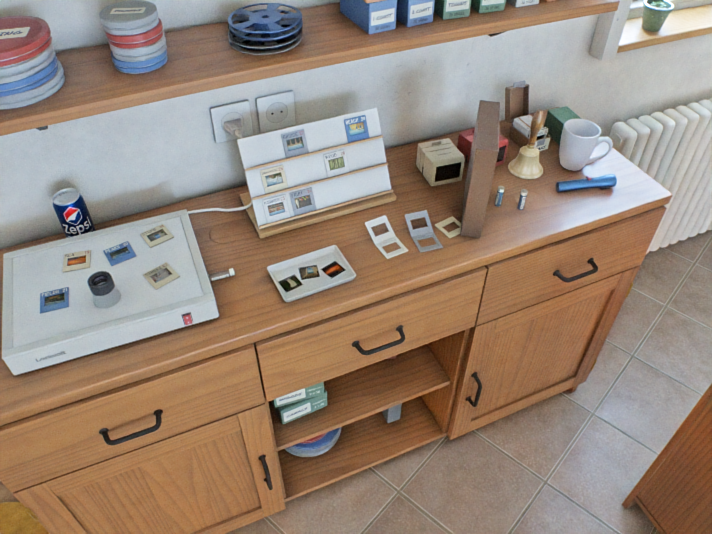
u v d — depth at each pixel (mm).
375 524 1656
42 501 1146
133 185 1297
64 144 1173
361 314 1171
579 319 1598
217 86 987
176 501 1364
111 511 1282
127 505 1292
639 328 2151
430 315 1273
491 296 1323
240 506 1506
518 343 1542
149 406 1091
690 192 2051
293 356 1170
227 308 1130
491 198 1365
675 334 2131
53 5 1005
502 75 1522
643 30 1648
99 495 1225
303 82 1304
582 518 1665
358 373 1594
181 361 1058
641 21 1692
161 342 1072
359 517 1670
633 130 1717
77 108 915
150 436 1151
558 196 1371
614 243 1396
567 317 1561
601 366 2034
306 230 1286
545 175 1428
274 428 1478
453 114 1541
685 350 2080
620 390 1965
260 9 1102
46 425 1012
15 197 1202
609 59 1641
